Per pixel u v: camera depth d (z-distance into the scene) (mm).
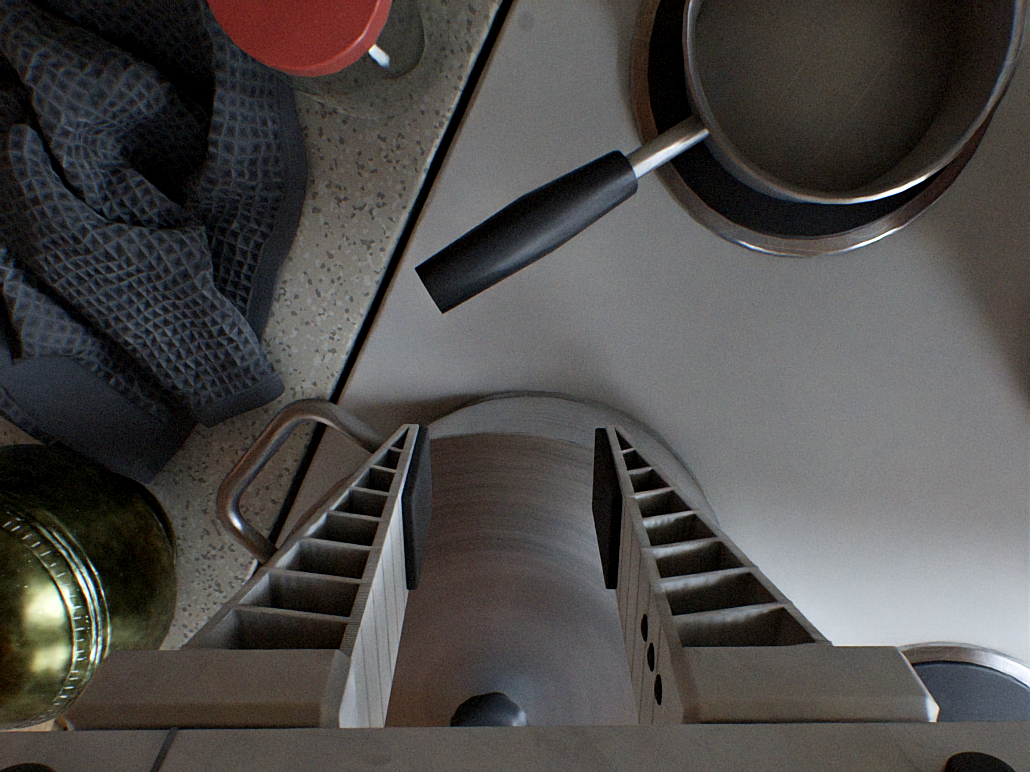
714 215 411
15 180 378
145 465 457
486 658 331
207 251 408
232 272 435
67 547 380
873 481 443
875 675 96
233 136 390
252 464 349
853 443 438
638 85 399
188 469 470
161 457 459
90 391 453
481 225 341
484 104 410
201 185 403
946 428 433
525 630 327
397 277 435
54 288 412
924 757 79
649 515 150
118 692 90
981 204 405
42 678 377
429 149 418
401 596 150
